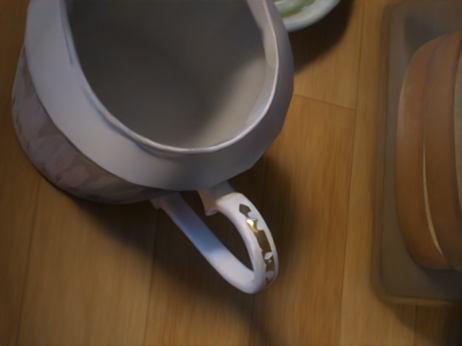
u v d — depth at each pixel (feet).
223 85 0.748
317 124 0.945
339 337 0.937
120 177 0.533
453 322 1.056
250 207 0.588
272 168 0.900
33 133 0.618
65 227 0.750
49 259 0.738
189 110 0.819
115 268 0.776
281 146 0.910
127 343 0.777
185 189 0.561
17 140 0.730
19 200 0.726
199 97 0.813
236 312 0.855
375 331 0.972
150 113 0.797
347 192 0.964
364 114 0.991
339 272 0.946
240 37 0.673
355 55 0.991
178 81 0.814
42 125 0.566
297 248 0.911
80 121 0.511
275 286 0.888
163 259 0.808
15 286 0.717
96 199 0.730
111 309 0.770
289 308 0.897
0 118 0.722
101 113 0.505
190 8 0.694
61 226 0.748
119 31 0.774
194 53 0.769
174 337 0.808
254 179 0.884
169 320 0.807
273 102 0.600
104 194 0.670
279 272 0.893
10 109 0.728
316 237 0.929
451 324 1.053
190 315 0.821
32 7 0.505
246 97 0.696
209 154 0.558
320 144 0.945
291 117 0.922
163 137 0.803
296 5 0.889
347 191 0.964
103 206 0.774
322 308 0.926
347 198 0.963
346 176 0.965
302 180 0.924
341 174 0.960
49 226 0.741
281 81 0.609
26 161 0.733
